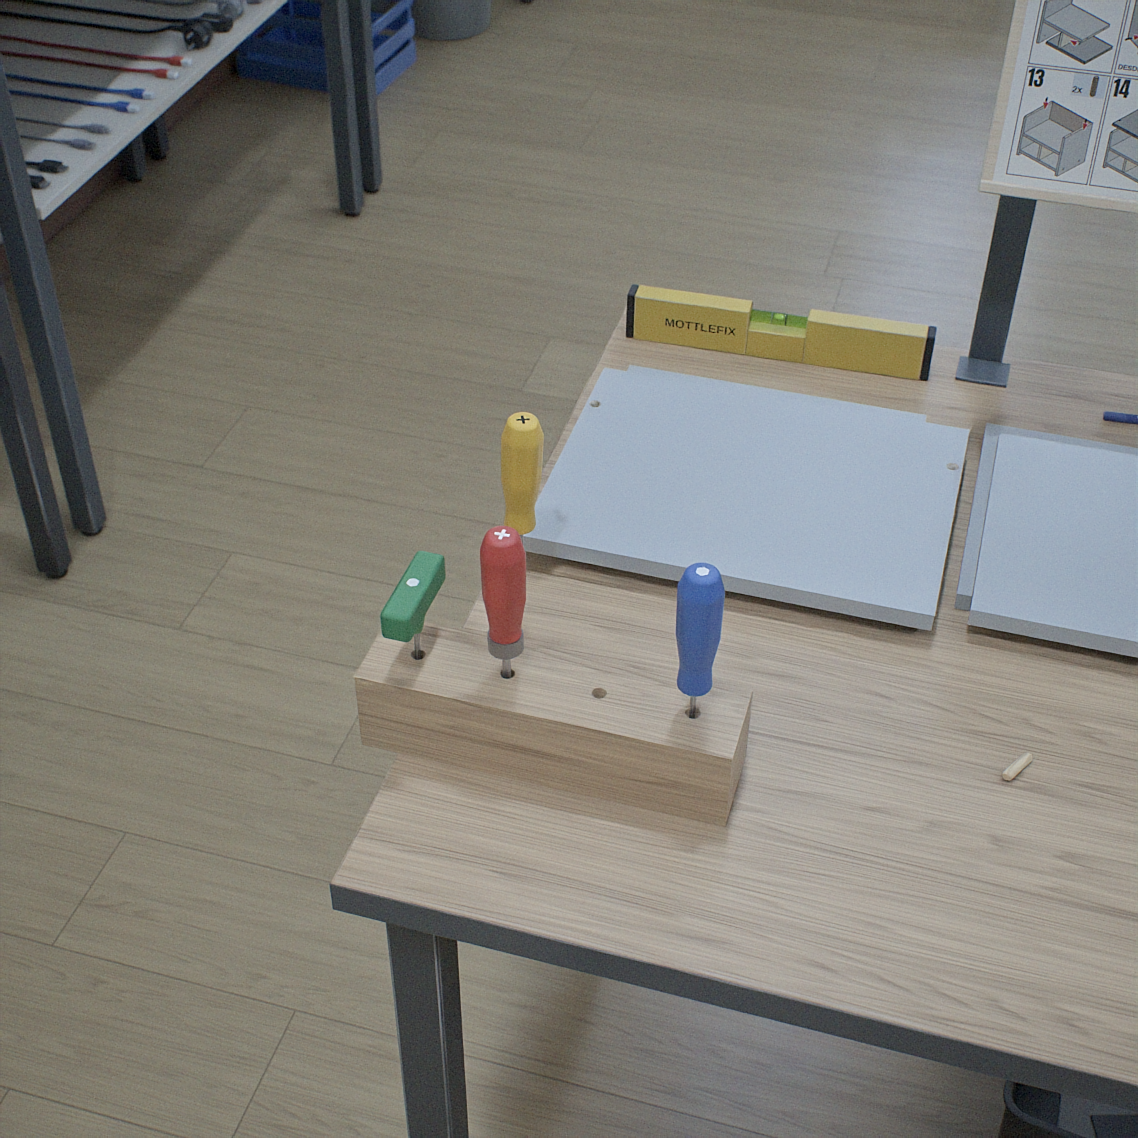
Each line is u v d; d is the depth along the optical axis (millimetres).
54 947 2032
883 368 1580
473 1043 1933
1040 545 1341
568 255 3340
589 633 1301
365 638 2463
